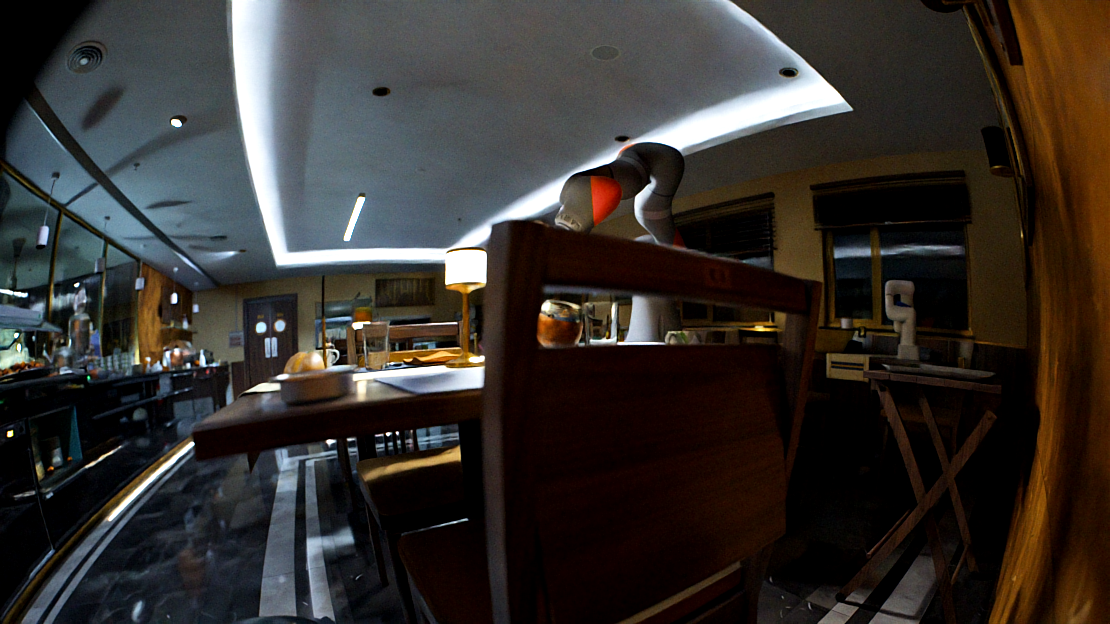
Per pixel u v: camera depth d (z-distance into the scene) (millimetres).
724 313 6304
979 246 2236
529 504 317
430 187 4159
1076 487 240
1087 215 178
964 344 2488
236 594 1097
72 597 617
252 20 862
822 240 3291
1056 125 194
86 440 1215
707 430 448
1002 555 1137
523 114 2784
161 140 1181
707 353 448
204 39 669
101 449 1413
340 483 2408
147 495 1816
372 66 1736
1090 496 186
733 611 610
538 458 331
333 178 3306
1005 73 446
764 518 519
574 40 1851
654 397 403
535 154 3618
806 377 525
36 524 586
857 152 2680
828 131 2436
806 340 502
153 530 1382
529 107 2678
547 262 275
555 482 340
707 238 4305
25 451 559
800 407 536
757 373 505
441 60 1871
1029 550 476
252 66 1230
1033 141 392
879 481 2160
